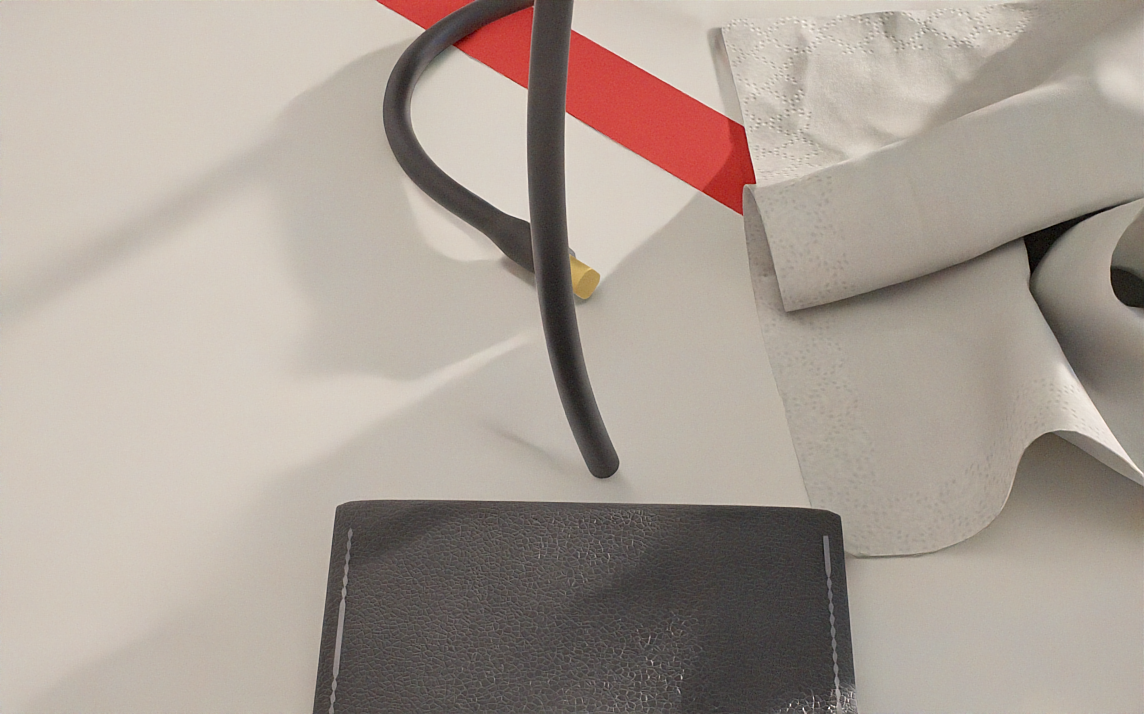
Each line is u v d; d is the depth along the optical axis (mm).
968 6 686
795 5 686
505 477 556
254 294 598
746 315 595
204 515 547
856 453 561
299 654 519
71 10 680
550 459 560
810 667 496
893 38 673
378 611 505
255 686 513
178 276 603
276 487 553
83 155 635
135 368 580
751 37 673
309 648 520
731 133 645
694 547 518
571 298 500
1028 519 549
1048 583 536
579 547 518
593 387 577
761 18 679
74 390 574
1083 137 576
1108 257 547
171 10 680
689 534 521
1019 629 526
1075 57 605
